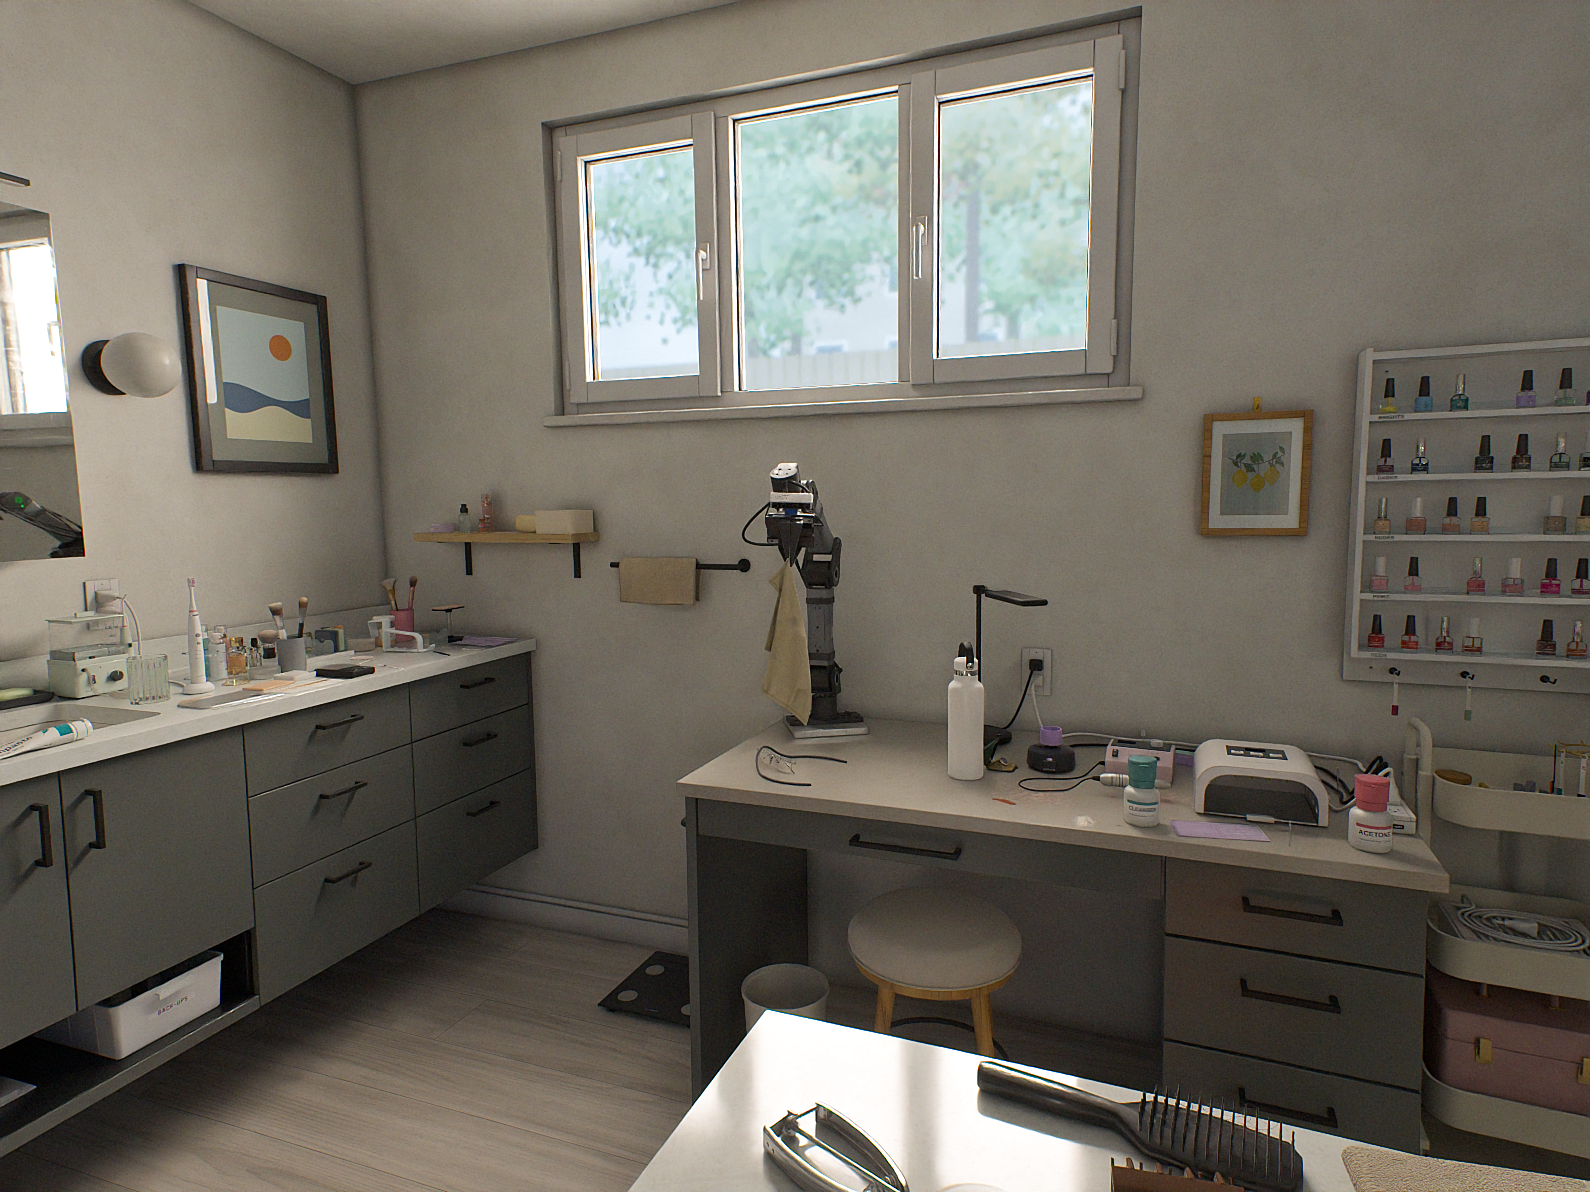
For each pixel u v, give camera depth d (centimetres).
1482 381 190.7
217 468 247.6
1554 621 190.3
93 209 221.9
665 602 257.0
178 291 240.1
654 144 256.5
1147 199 210.6
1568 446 186.8
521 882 295.7
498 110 270.7
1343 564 203.6
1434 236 192.3
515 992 255.1
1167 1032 164.3
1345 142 196.2
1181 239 208.9
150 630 235.4
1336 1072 155.2
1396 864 148.8
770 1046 82.7
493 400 281.6
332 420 280.2
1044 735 199.4
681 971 259.9
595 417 266.8
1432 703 200.2
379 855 233.2
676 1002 244.3
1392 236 194.8
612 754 278.4
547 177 269.1
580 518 265.8
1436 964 179.9
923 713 241.6
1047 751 197.6
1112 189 215.2
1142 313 213.2
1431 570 196.9
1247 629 211.7
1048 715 229.8
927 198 230.7
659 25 249.8
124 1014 182.0
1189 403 211.5
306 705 210.0
